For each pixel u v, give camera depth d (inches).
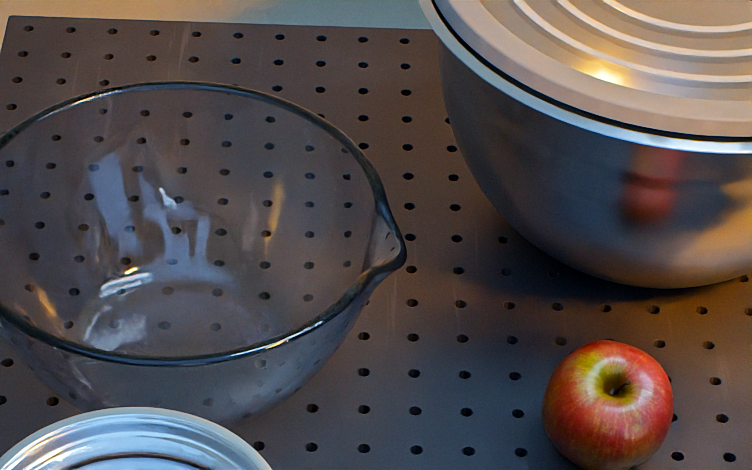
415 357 34.37
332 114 39.47
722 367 34.53
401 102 39.87
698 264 32.99
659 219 31.73
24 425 32.73
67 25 41.33
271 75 40.35
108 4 44.77
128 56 40.61
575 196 31.97
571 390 30.92
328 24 45.50
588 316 35.36
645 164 30.74
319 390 33.66
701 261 32.88
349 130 39.10
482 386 33.91
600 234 32.55
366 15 45.35
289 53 40.95
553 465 32.60
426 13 32.04
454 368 34.21
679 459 33.10
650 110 29.67
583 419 30.78
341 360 34.23
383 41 41.43
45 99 39.39
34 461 22.85
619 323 35.26
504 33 30.99
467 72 32.25
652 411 30.83
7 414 32.90
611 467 31.37
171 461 23.48
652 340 34.97
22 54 40.65
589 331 35.07
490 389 33.87
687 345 34.91
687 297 35.86
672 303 35.72
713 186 30.97
